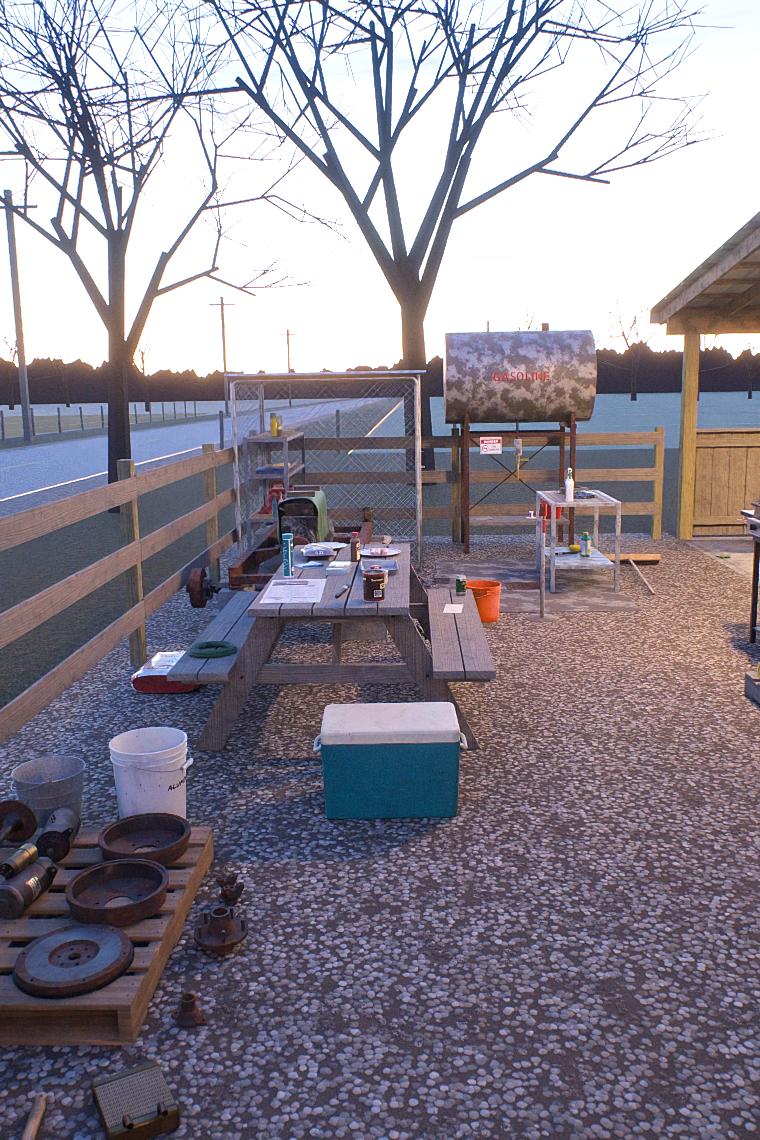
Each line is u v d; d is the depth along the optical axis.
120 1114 2.241
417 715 3.973
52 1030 2.595
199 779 4.313
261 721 5.062
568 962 2.887
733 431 10.650
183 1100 2.351
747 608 7.423
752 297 9.587
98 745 4.756
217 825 3.849
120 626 5.633
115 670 6.054
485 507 10.837
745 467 10.780
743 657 6.089
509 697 5.382
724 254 8.642
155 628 7.128
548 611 7.423
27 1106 2.340
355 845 3.657
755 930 3.039
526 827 3.782
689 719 4.974
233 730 4.934
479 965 2.880
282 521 6.836
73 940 2.779
